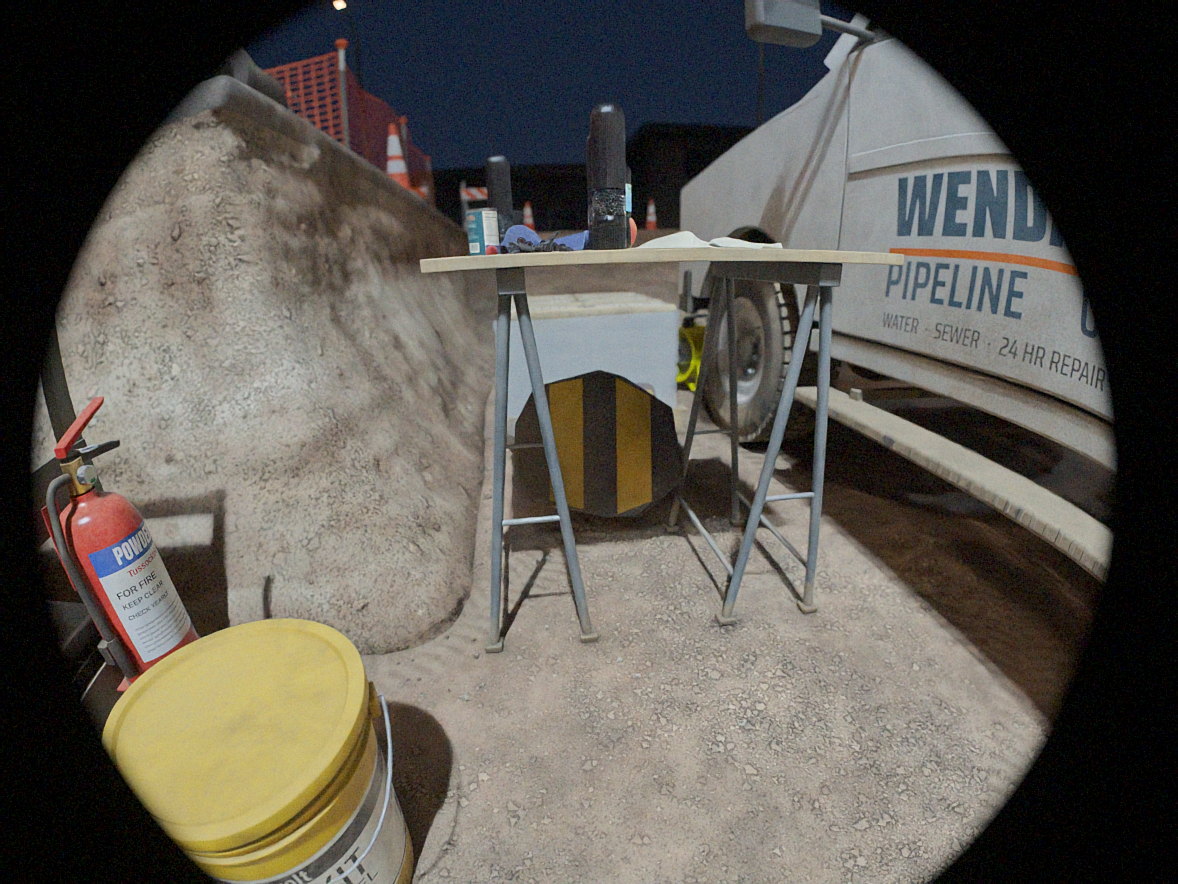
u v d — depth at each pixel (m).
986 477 0.837
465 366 3.072
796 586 1.197
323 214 1.539
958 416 2.409
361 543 1.104
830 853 0.613
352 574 1.070
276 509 1.082
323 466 1.137
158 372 1.064
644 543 1.412
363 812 0.482
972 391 0.911
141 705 0.459
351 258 1.794
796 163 1.419
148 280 1.018
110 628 0.569
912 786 0.688
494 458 0.852
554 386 1.403
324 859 0.430
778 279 0.889
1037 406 0.760
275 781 0.395
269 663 0.533
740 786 0.730
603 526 1.510
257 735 0.440
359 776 0.476
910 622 1.043
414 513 1.241
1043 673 0.841
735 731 0.827
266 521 1.068
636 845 0.654
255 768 0.406
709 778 0.748
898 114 0.956
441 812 0.708
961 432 2.181
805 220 1.423
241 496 1.068
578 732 0.843
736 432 1.349
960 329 0.912
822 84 1.209
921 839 0.601
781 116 1.449
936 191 0.906
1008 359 0.805
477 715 0.883
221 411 1.078
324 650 0.555
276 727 0.451
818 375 0.865
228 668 0.523
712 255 0.709
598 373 1.398
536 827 0.686
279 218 1.190
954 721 0.788
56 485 0.493
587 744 0.820
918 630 1.017
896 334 1.104
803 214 1.429
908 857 0.580
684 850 0.643
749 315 1.962
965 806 0.631
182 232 0.993
